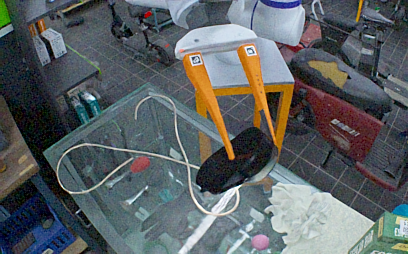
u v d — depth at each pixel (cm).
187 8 36.8
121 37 305.8
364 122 140.3
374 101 136.9
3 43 105.6
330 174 183.7
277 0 91.2
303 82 159.8
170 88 253.3
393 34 336.8
